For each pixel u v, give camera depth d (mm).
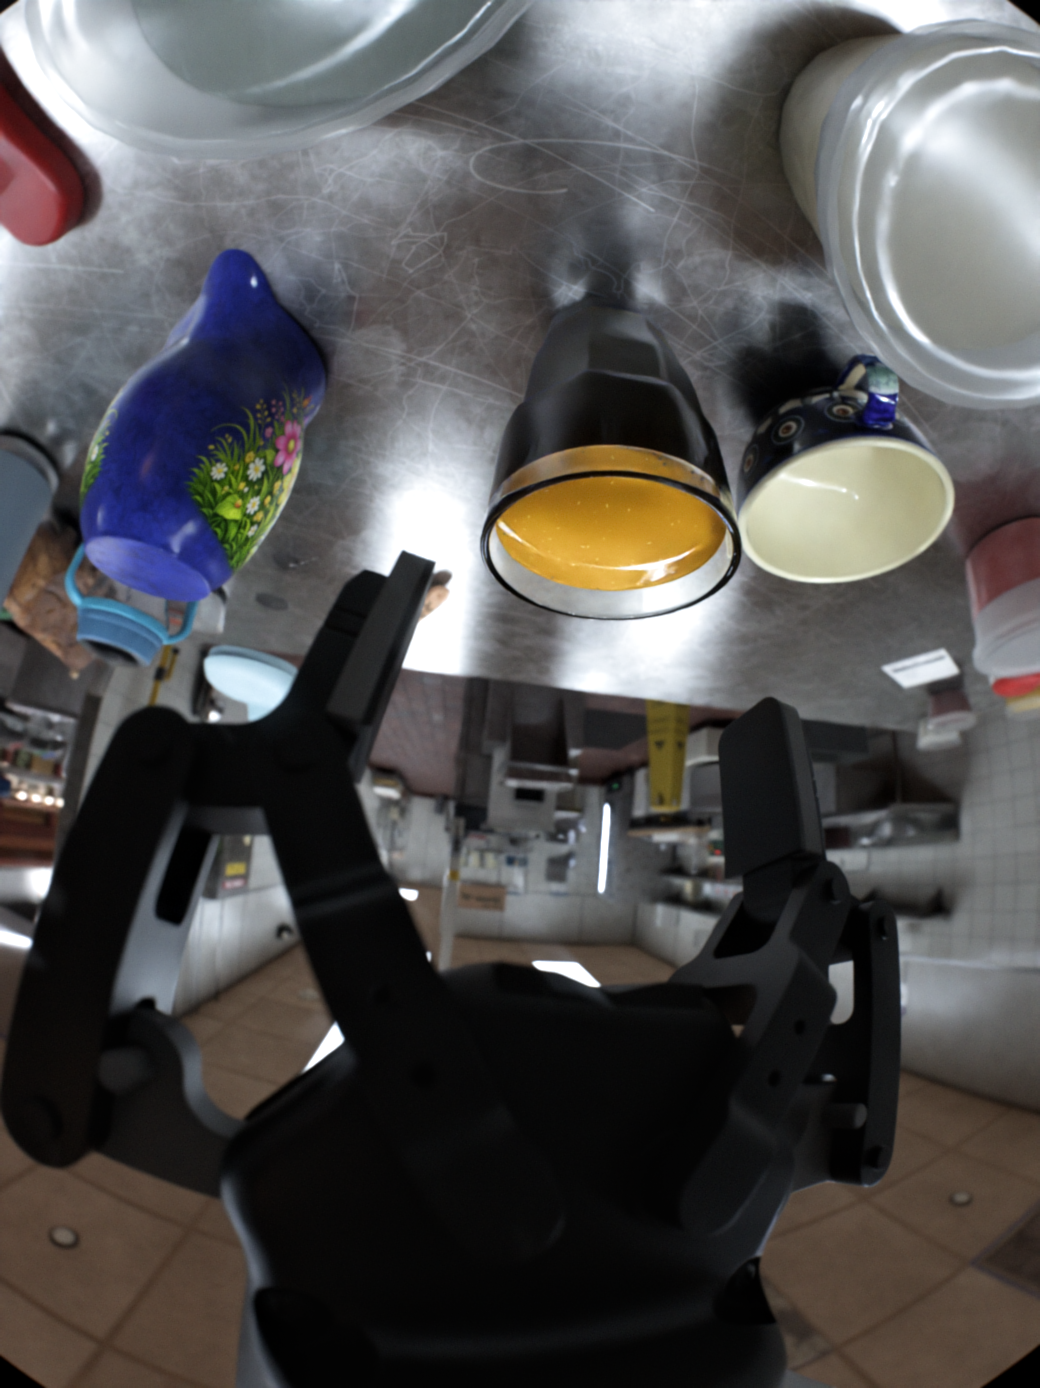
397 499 304
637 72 67
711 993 70
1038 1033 1050
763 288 138
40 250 94
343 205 120
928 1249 446
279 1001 2951
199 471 144
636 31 52
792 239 114
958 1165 788
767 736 97
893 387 118
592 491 132
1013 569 205
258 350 161
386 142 96
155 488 136
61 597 315
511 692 2507
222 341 148
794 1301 481
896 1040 59
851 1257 581
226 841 2622
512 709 2371
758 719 102
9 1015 1129
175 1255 520
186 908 56
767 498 229
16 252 88
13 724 3041
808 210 82
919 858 2309
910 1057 1803
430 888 12365
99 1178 671
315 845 51
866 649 428
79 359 165
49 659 1879
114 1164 778
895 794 2646
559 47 62
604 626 457
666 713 2136
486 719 2524
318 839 52
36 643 1889
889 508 199
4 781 3178
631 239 131
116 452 129
